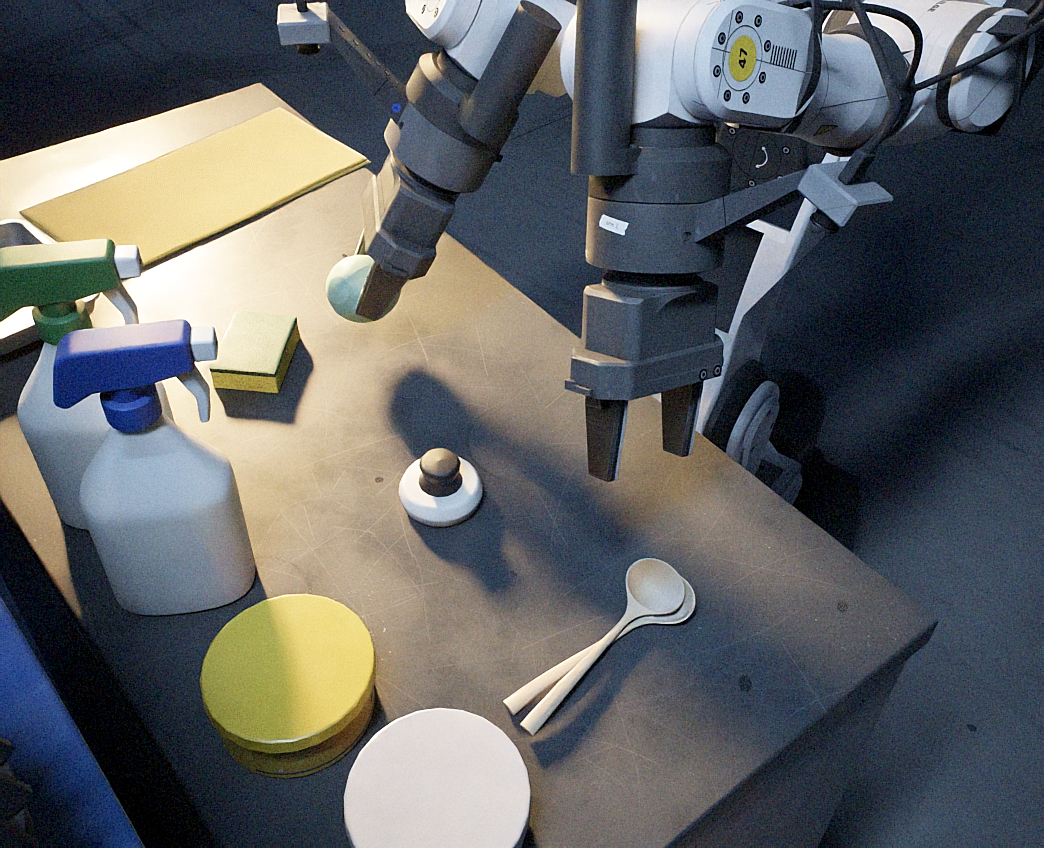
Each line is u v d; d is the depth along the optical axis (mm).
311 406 943
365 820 632
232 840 677
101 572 816
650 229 651
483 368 982
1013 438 2204
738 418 1301
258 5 3481
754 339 1310
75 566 819
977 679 1815
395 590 807
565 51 681
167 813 913
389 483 882
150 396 672
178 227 1116
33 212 1126
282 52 3278
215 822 684
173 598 773
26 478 879
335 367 979
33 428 765
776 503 876
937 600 1922
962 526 2041
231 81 3149
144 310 1028
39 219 1117
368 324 1022
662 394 760
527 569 823
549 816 689
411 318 1030
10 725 398
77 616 789
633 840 680
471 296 1055
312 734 669
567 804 695
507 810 638
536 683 744
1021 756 1723
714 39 601
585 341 701
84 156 1207
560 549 838
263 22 3404
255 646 712
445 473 831
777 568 830
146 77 3145
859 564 835
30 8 3396
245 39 3324
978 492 2101
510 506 867
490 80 787
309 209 1151
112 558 741
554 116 3064
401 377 972
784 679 762
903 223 2721
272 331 976
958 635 1873
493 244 2637
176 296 1044
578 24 618
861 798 1665
